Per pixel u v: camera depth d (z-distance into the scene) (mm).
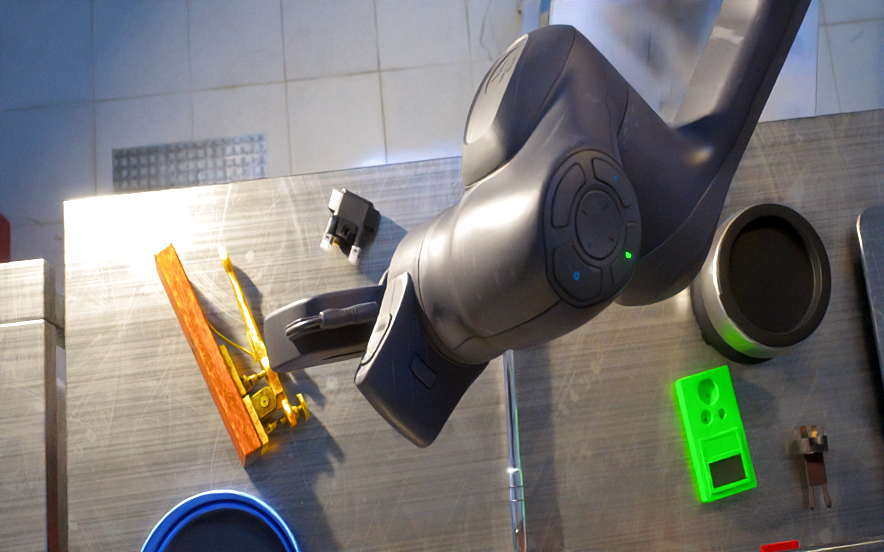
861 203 1023
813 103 1250
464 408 956
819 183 1025
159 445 931
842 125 1039
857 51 2008
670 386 973
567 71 549
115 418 934
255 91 1910
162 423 936
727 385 961
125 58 1907
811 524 956
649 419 966
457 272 540
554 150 502
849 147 1035
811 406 978
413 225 989
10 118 1869
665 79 1243
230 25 1933
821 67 1996
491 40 1962
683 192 584
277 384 927
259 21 1939
